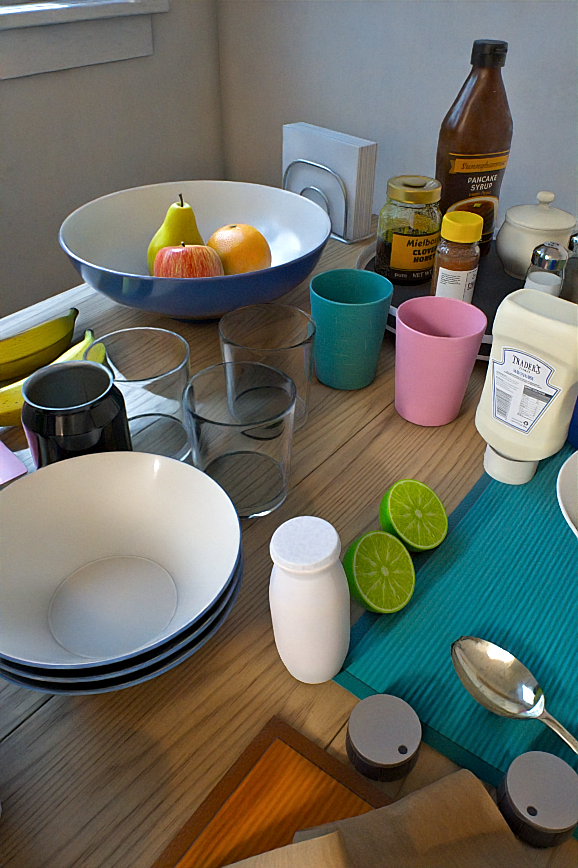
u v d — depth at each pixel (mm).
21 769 345
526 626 419
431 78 1106
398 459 552
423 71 1108
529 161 1074
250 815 327
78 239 724
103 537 418
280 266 624
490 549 470
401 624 419
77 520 413
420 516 462
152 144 1298
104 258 751
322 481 529
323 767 347
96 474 417
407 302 571
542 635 414
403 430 584
